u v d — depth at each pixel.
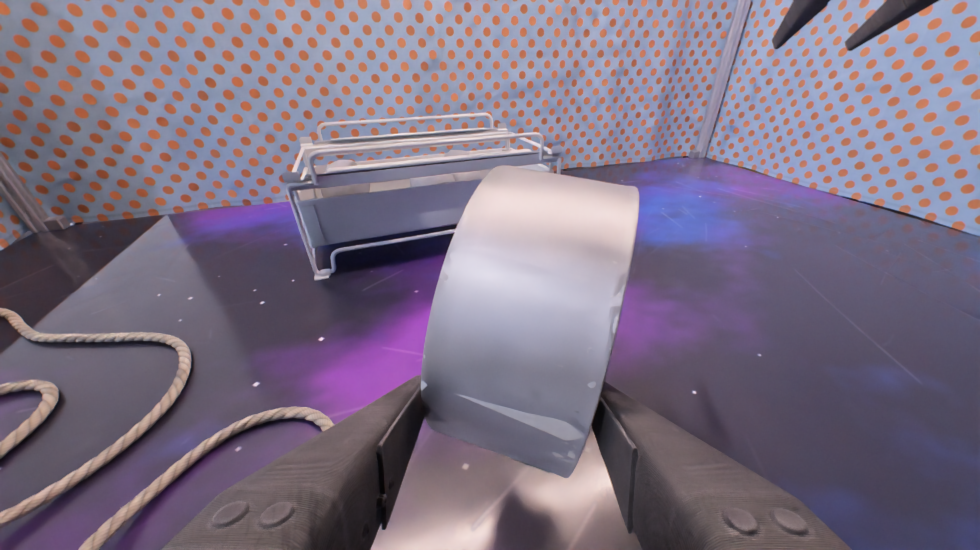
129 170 0.577
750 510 0.056
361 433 0.081
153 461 0.242
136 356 0.327
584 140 0.838
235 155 0.613
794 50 0.720
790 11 0.306
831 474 0.232
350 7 0.574
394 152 0.701
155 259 0.484
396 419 0.091
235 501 0.058
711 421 0.266
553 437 0.099
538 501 0.219
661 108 0.851
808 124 0.711
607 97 0.794
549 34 0.689
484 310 0.096
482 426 0.106
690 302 0.394
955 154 0.547
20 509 0.208
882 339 0.341
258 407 0.279
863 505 0.216
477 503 0.218
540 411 0.096
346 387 0.295
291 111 0.615
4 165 0.518
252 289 0.420
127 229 0.569
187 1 0.504
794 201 0.661
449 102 0.694
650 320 0.368
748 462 0.239
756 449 0.247
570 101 0.779
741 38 0.811
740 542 0.051
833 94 0.664
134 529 0.207
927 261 0.468
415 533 0.205
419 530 0.206
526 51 0.693
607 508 0.216
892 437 0.254
